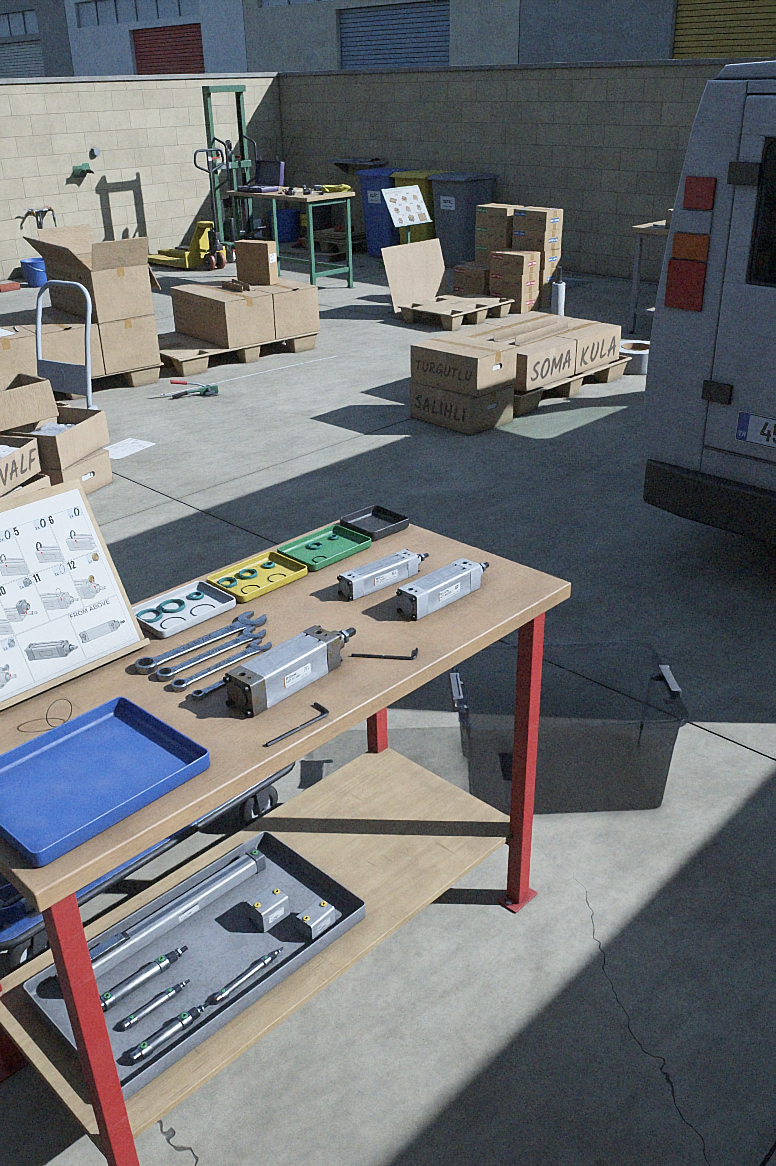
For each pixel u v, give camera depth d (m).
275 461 5.272
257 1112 1.939
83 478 4.870
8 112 9.995
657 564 4.074
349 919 2.058
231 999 1.916
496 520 4.511
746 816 2.684
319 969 1.983
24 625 1.697
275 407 6.143
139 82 10.898
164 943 2.045
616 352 6.438
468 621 1.894
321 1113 1.934
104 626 1.787
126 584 4.015
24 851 1.320
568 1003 2.155
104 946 1.973
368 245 11.216
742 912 2.376
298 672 1.675
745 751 2.942
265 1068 2.027
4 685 1.661
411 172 10.498
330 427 5.765
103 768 1.504
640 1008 2.138
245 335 6.999
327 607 1.957
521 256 8.211
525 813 2.287
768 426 3.466
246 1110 1.943
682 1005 2.141
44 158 10.408
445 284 8.657
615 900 2.423
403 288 8.316
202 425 5.854
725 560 4.093
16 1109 1.951
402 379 6.649
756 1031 2.077
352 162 11.472
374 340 7.658
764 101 3.102
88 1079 1.543
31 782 1.477
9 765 1.510
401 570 2.041
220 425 5.846
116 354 6.422
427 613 1.914
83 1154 1.865
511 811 2.309
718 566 4.045
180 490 4.928
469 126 10.453
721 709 3.139
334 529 2.271
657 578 3.961
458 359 5.479
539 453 5.295
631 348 6.830
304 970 1.981
